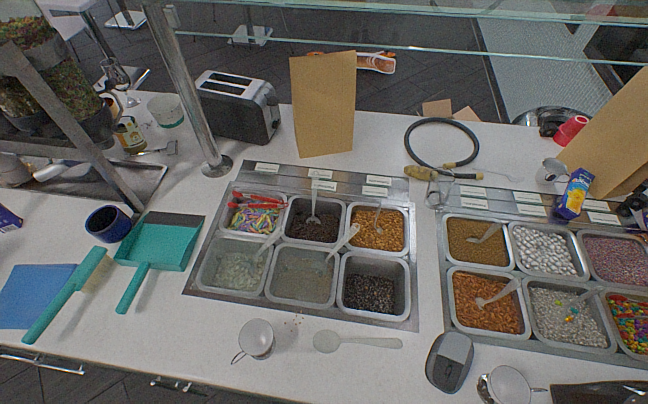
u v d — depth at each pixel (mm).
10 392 1393
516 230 864
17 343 699
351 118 958
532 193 932
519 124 1308
